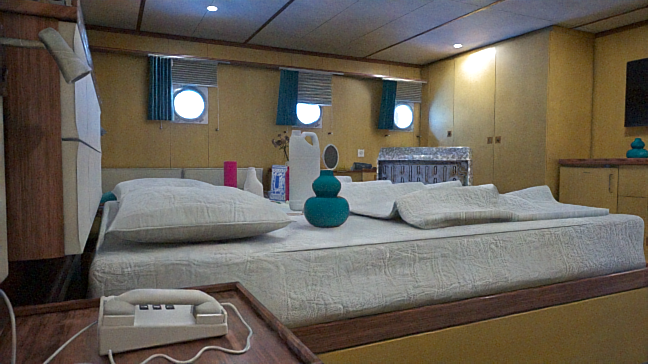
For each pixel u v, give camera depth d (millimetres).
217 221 1126
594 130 4115
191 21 3777
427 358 1277
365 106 5120
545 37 3859
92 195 1359
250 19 3719
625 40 3852
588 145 4128
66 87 851
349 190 1944
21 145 821
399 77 5120
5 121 809
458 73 4837
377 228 1462
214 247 1098
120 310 656
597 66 4078
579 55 4014
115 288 950
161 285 992
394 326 1221
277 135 4672
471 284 1337
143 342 665
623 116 3879
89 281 942
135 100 4061
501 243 1445
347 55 4969
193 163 4312
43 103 833
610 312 1645
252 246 1139
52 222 849
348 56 4986
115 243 1161
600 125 4063
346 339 1157
